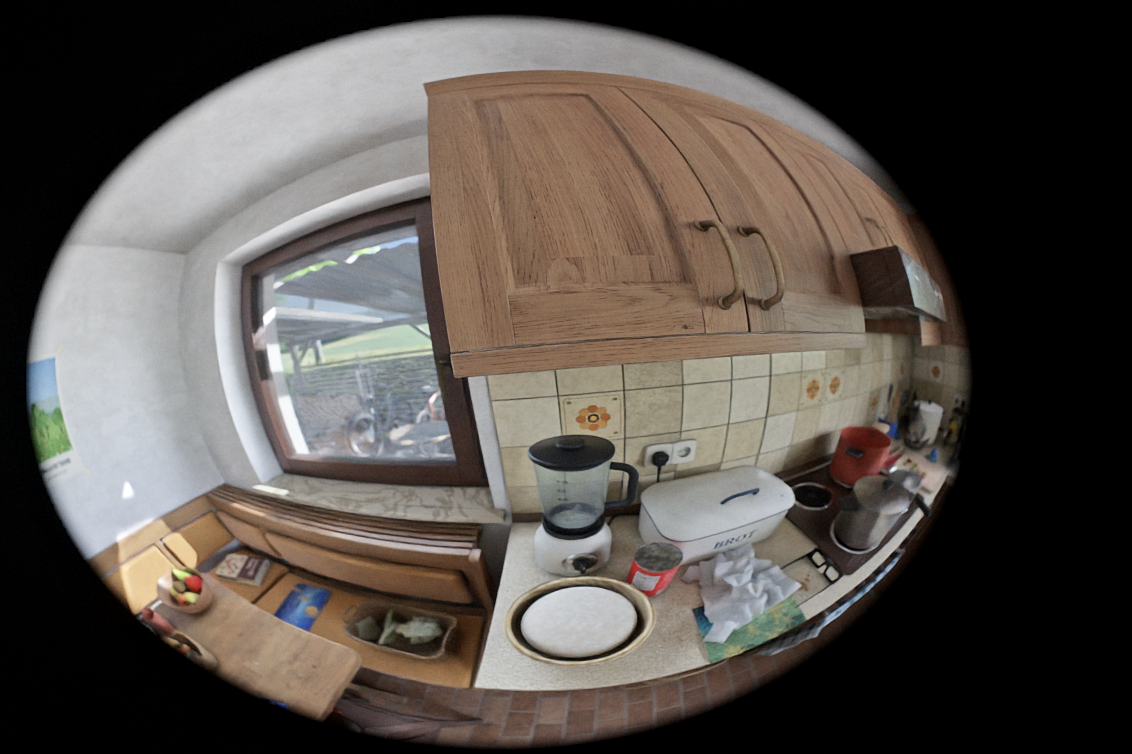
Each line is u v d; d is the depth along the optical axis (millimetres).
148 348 611
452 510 734
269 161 397
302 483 914
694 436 614
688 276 262
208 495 776
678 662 119
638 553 377
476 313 298
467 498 804
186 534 533
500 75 162
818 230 192
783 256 225
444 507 755
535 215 265
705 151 193
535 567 500
